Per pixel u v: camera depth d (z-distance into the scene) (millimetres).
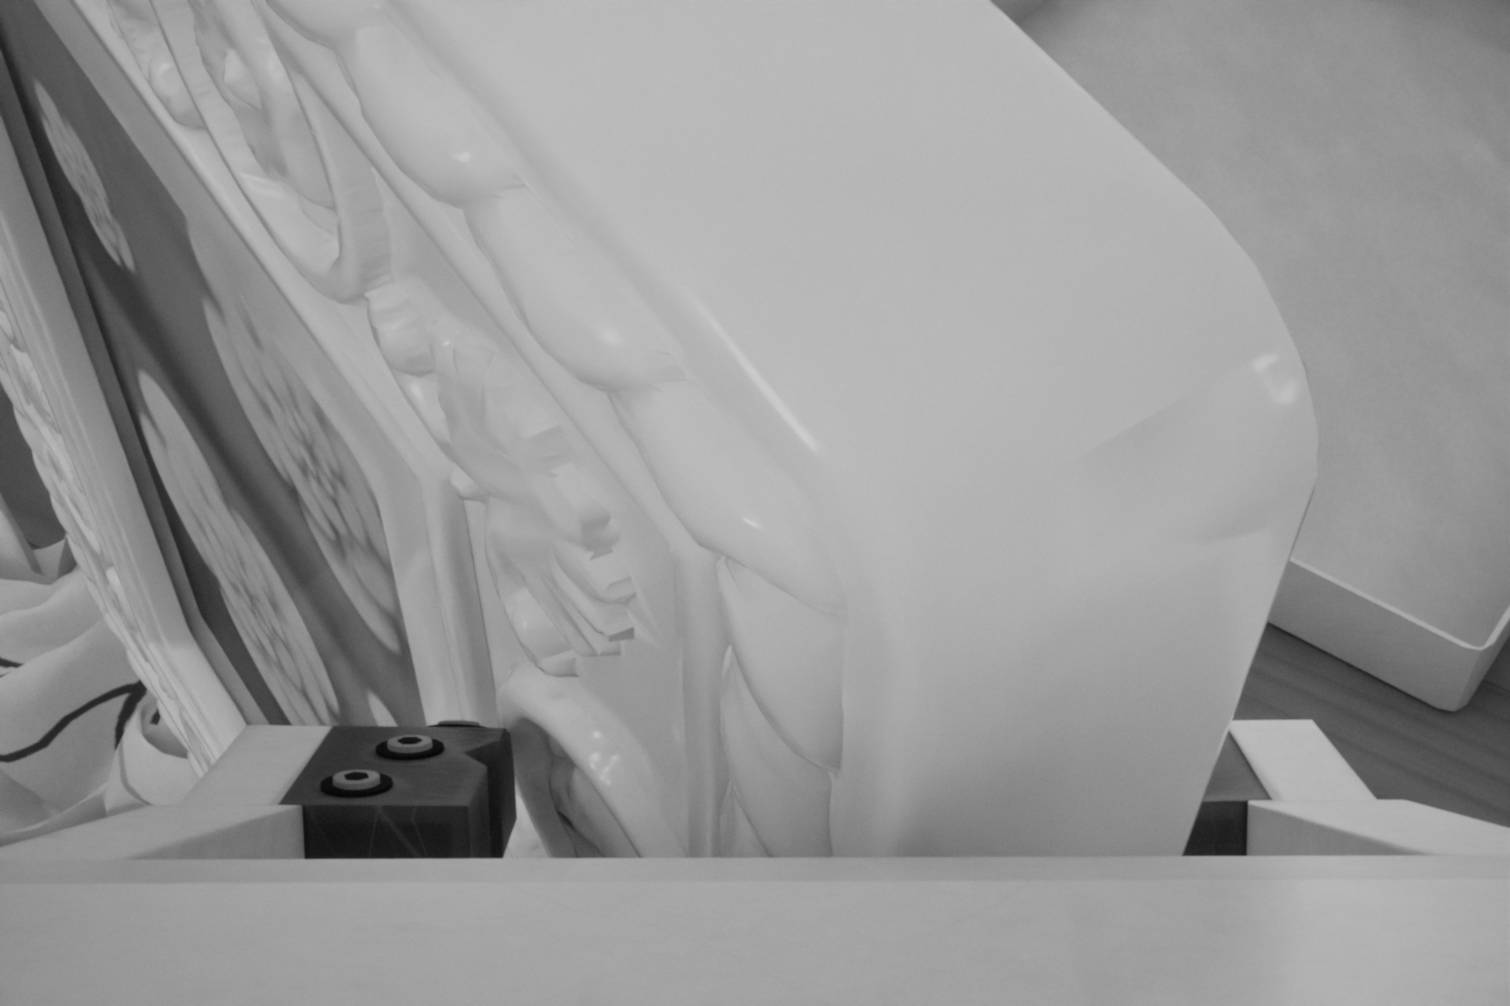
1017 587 73
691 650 89
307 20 92
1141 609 78
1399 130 767
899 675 74
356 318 119
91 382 258
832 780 86
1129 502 74
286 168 111
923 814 81
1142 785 91
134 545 283
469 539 120
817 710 80
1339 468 653
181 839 105
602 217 79
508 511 105
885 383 73
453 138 85
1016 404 73
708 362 76
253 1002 65
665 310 77
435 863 78
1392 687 601
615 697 109
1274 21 808
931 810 81
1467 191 745
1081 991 65
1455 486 650
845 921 70
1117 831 94
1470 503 646
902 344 74
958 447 72
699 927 70
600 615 100
